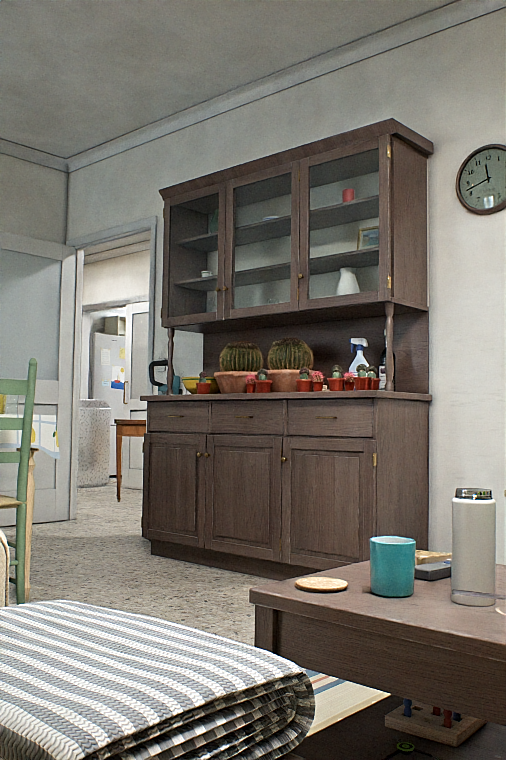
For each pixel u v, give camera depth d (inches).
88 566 144.29
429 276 134.94
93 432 317.29
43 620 30.19
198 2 132.81
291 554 129.69
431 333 134.07
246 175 148.12
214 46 148.78
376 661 45.61
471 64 131.14
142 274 316.76
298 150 138.57
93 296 340.48
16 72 160.61
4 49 150.37
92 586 126.81
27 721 20.40
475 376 127.81
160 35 144.64
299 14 136.35
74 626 29.40
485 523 47.59
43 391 204.57
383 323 139.89
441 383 132.19
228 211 151.07
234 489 139.99
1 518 193.68
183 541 148.74
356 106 148.07
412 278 129.96
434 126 135.72
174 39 146.15
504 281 125.07
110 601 116.45
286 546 130.55
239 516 138.75
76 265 215.92
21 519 103.05
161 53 151.90
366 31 141.93
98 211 206.90
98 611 32.08
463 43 132.41
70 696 21.98
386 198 125.21
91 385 363.20
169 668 24.57
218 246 152.52
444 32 135.17
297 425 131.42
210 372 171.14
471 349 128.58
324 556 125.20
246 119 169.09
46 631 28.72
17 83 165.98
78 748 19.05
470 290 129.27
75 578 132.99
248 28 141.64
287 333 155.93
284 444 132.11
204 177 155.67
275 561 133.21
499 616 44.81
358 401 122.86
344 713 71.66
